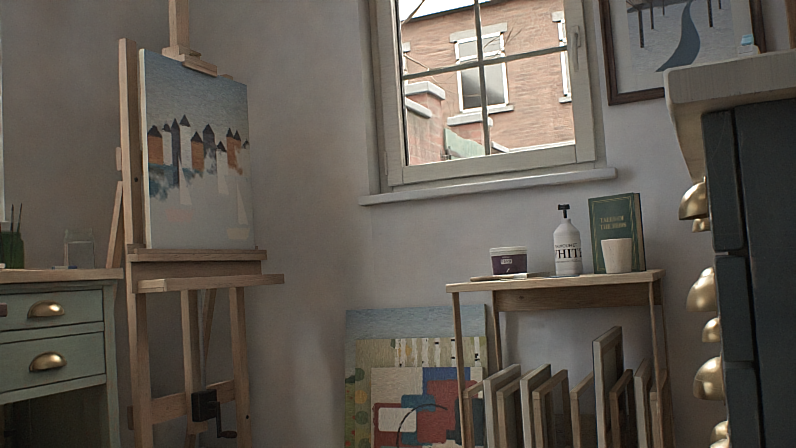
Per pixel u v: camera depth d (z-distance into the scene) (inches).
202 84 90.03
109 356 71.95
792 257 17.51
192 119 87.71
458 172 93.96
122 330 95.39
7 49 82.67
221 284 84.25
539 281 69.00
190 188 86.31
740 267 18.08
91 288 70.67
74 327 68.36
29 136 84.56
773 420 17.56
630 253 68.93
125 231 80.26
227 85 94.79
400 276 94.24
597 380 66.19
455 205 91.36
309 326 99.78
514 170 90.92
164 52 89.25
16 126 83.02
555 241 81.25
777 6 76.54
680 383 79.53
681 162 80.23
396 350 91.58
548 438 80.02
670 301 80.26
